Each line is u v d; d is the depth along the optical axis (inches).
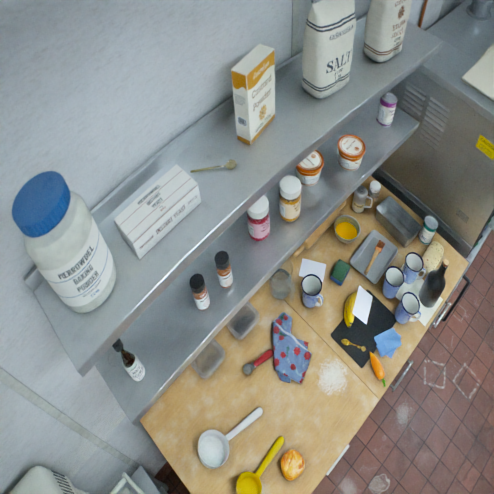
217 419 60.37
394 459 93.12
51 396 42.79
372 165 55.17
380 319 66.24
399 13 39.78
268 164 36.82
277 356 62.90
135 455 71.72
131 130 31.69
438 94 56.56
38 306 34.13
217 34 32.10
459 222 70.08
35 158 25.69
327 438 59.31
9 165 24.32
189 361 44.82
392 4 37.87
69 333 30.42
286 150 37.57
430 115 60.39
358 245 71.96
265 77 33.83
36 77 22.47
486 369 101.33
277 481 57.07
